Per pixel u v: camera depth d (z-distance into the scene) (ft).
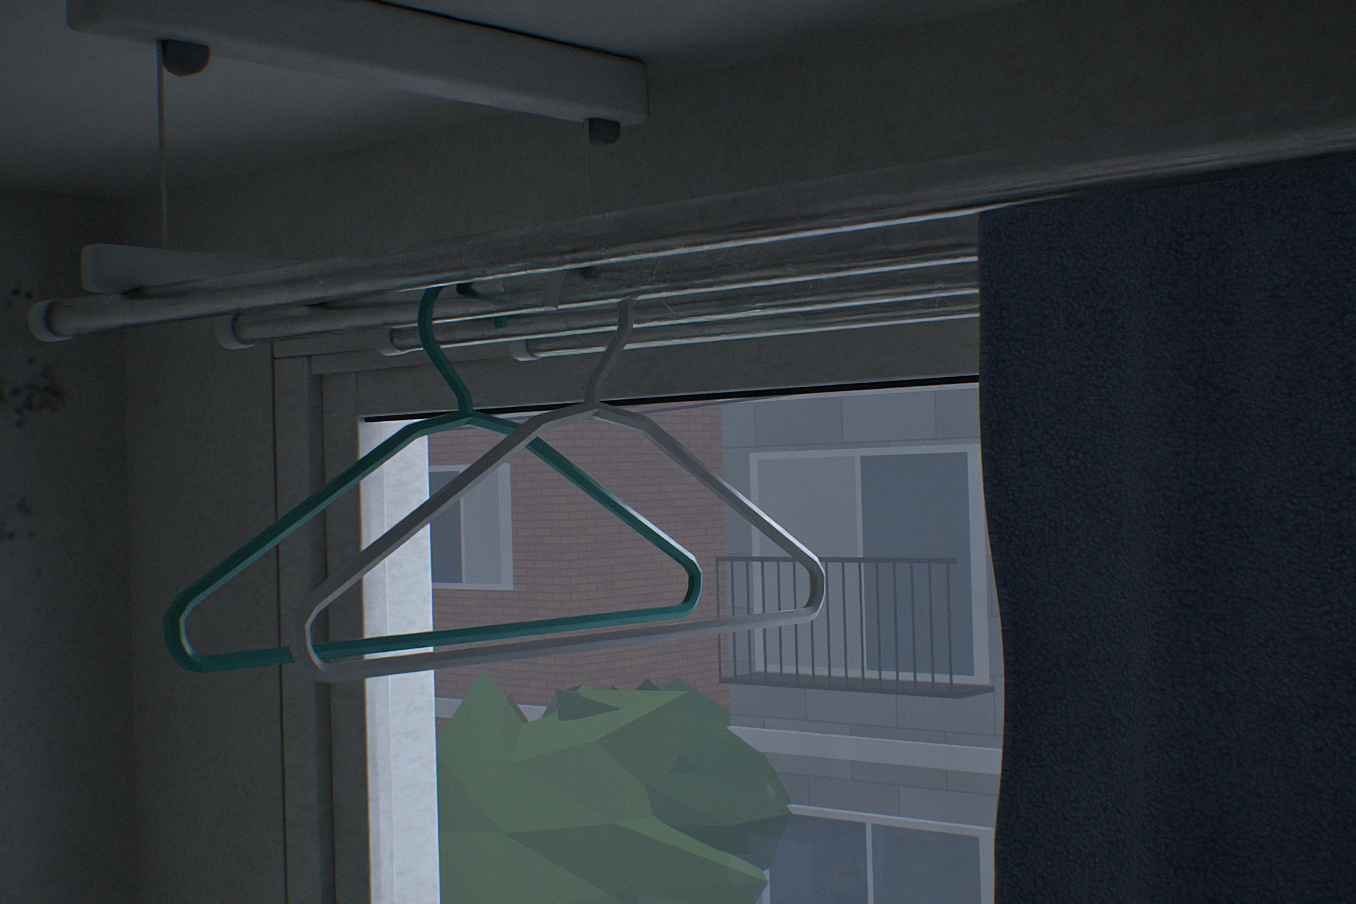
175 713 6.120
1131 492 2.515
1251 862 2.401
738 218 2.430
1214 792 2.423
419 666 2.920
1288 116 1.941
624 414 3.293
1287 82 3.601
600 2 3.891
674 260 3.078
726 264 2.998
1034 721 2.630
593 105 4.281
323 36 3.698
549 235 2.664
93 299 3.474
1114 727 2.552
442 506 2.964
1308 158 1.939
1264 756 2.381
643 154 4.719
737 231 2.441
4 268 5.979
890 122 4.217
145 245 6.212
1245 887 2.409
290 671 5.719
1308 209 2.339
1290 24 3.596
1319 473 2.311
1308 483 2.322
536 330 3.912
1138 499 2.491
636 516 3.790
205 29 3.489
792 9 3.995
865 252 2.819
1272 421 2.367
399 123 5.121
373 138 5.330
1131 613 2.518
